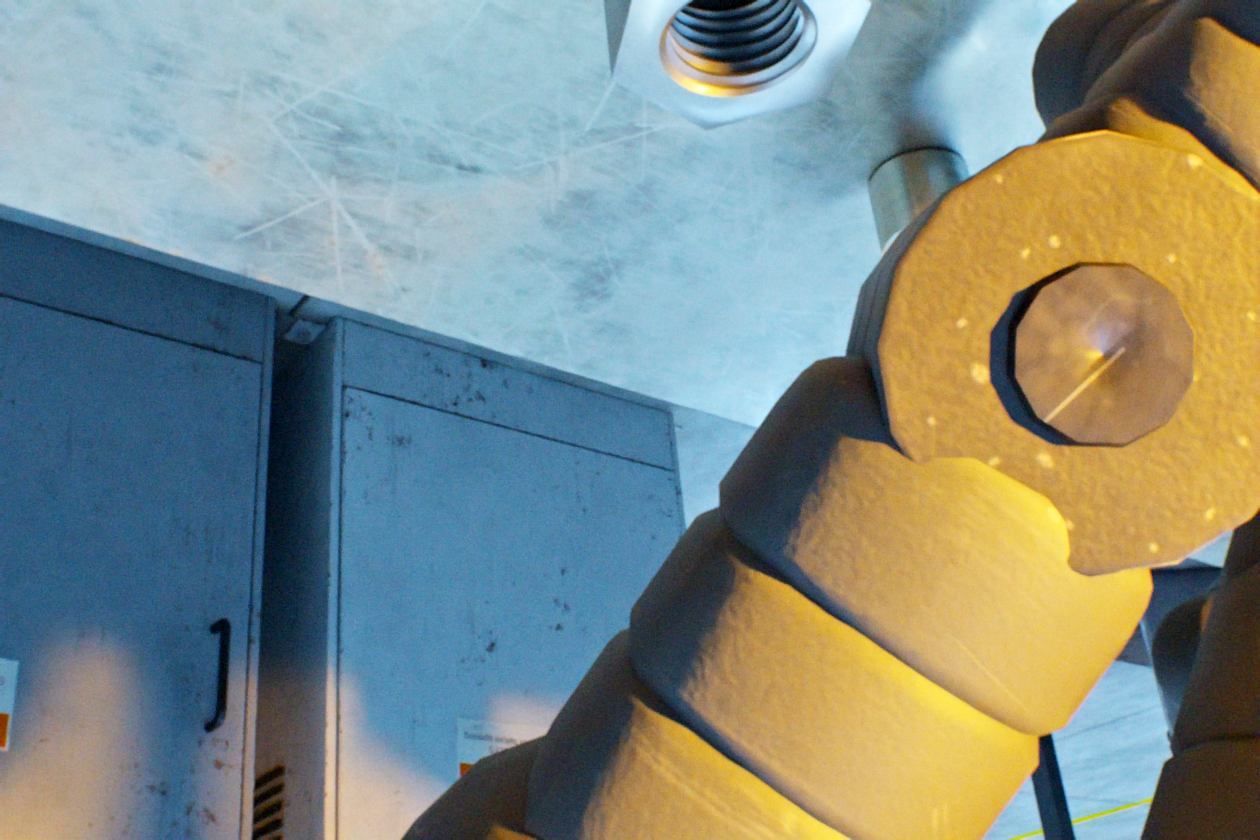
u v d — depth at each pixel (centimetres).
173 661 155.8
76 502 157.0
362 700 168.7
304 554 182.3
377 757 166.5
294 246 22.9
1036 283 5.1
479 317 25.3
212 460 170.6
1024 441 5.1
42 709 144.2
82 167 20.6
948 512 5.1
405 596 179.4
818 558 5.2
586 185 22.2
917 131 21.7
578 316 25.6
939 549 5.1
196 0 17.9
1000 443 5.1
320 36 18.7
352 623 172.7
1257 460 5.0
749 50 18.4
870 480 5.1
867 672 5.1
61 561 152.7
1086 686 5.5
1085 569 5.1
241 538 168.3
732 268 24.7
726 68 18.3
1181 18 5.6
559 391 214.3
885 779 5.1
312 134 20.5
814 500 5.2
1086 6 10.0
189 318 178.1
